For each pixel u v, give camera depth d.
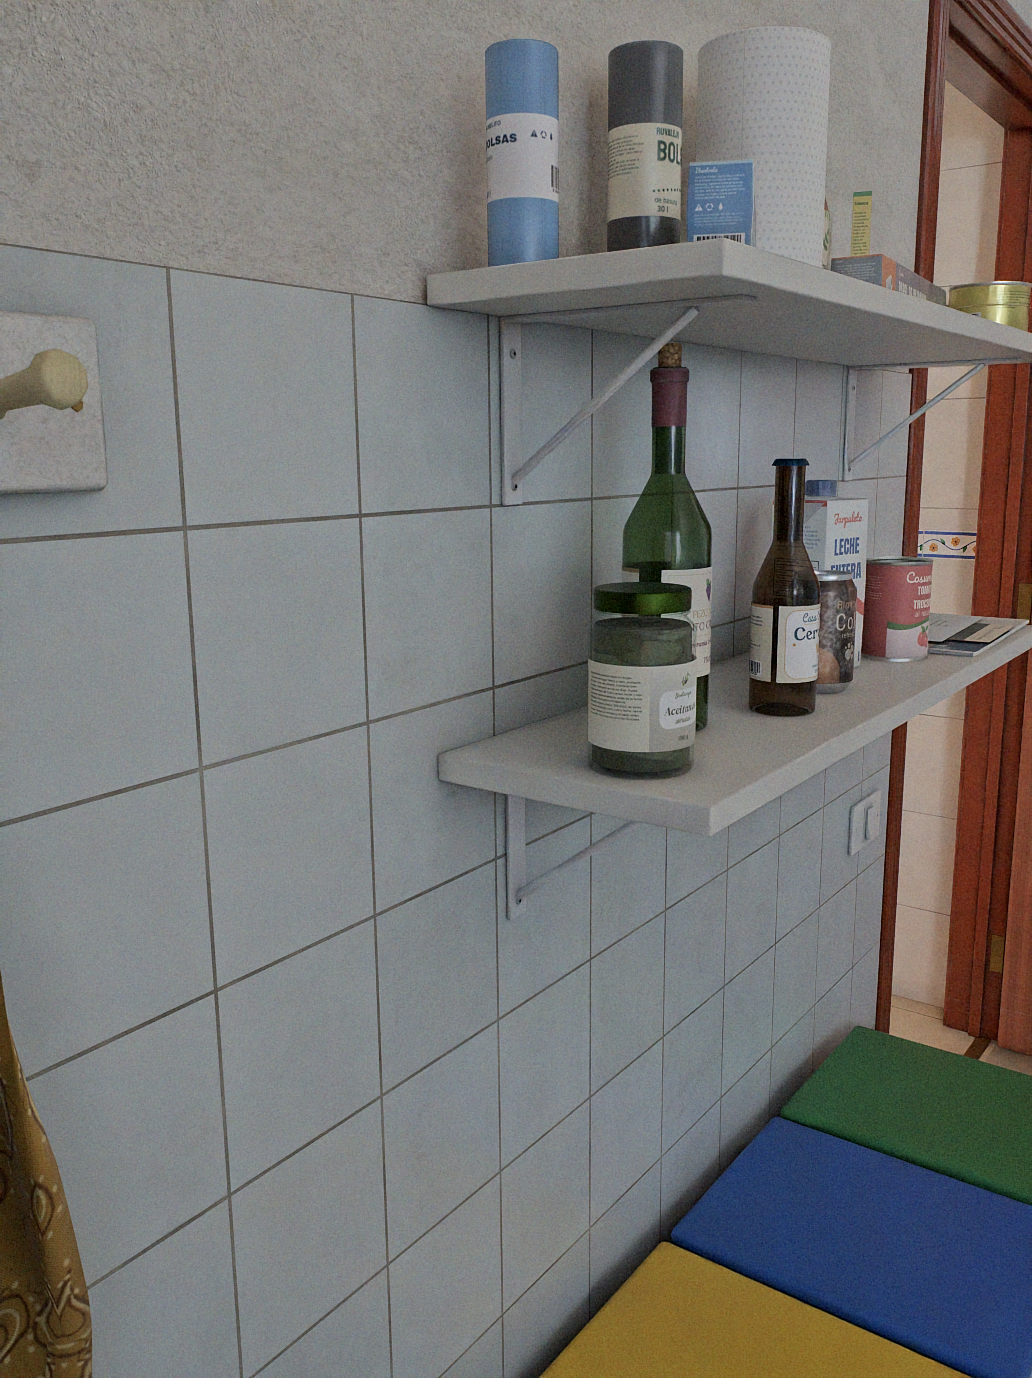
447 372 0.868
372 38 0.780
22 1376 0.640
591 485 1.044
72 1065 0.669
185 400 0.682
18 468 0.583
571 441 1.011
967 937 2.745
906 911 2.921
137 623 0.672
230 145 0.697
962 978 2.769
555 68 0.802
